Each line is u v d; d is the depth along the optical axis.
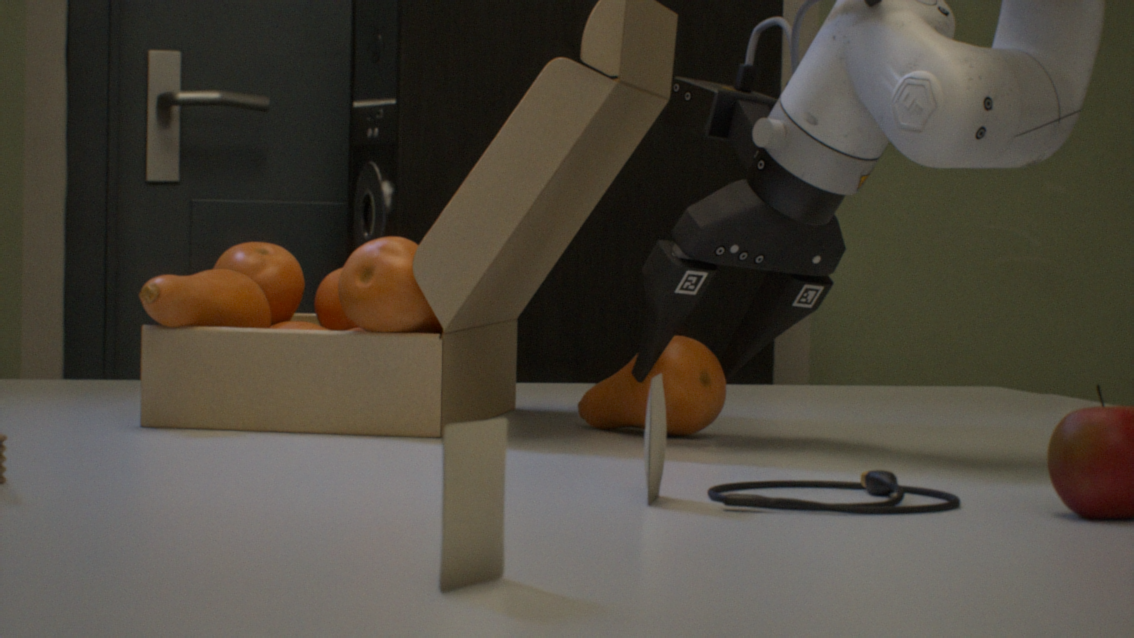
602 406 1.835
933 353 3.496
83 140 3.226
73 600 1.008
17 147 3.196
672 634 0.960
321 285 1.941
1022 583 1.118
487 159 1.725
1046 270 3.530
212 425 1.779
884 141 1.695
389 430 1.759
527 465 1.583
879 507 1.363
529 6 2.943
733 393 2.267
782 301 1.789
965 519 1.352
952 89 1.592
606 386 1.833
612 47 1.726
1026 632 0.985
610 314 2.993
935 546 1.237
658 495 1.424
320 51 3.313
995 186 3.507
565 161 1.746
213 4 3.278
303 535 1.222
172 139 3.268
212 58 3.281
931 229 3.487
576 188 1.863
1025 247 3.521
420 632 0.951
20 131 3.196
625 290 2.997
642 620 0.991
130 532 1.219
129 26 3.254
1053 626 1.001
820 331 3.456
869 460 1.669
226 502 1.350
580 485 1.475
